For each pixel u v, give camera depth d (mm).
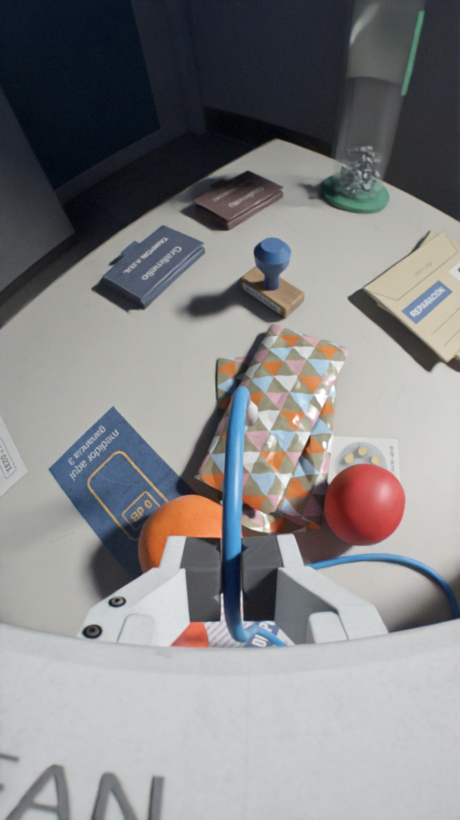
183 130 1920
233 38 1236
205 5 1143
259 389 272
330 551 242
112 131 1611
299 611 68
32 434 302
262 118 1566
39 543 259
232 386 302
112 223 1576
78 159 1594
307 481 247
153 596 65
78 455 289
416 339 309
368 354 306
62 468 285
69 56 1142
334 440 275
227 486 87
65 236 1410
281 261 278
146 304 345
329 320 325
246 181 407
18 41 944
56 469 285
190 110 1780
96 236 1545
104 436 295
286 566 75
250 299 343
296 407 262
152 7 1183
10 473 287
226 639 221
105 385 316
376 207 383
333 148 1401
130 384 314
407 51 234
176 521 203
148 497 270
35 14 901
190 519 203
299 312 331
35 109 1231
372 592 225
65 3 938
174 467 279
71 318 356
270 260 278
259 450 250
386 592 224
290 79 1266
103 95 1414
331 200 396
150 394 308
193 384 308
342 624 54
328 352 282
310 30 1002
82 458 288
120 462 284
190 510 209
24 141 982
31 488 280
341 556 239
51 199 1235
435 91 881
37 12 899
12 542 261
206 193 402
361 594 226
